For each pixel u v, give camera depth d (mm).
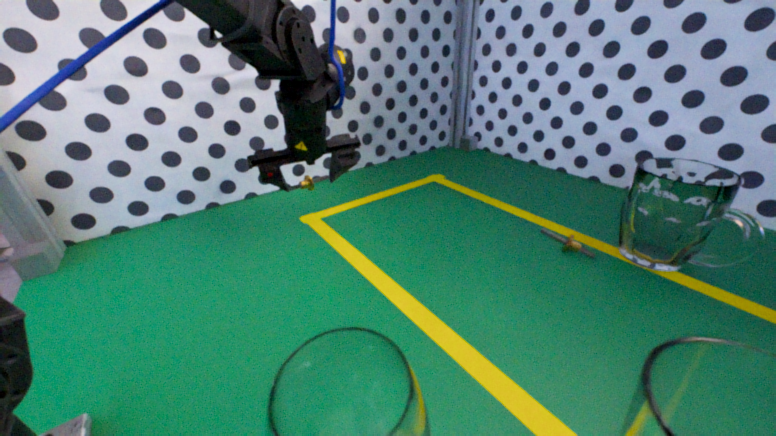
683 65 524
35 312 388
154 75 501
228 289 416
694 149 545
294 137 426
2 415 182
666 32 528
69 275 451
